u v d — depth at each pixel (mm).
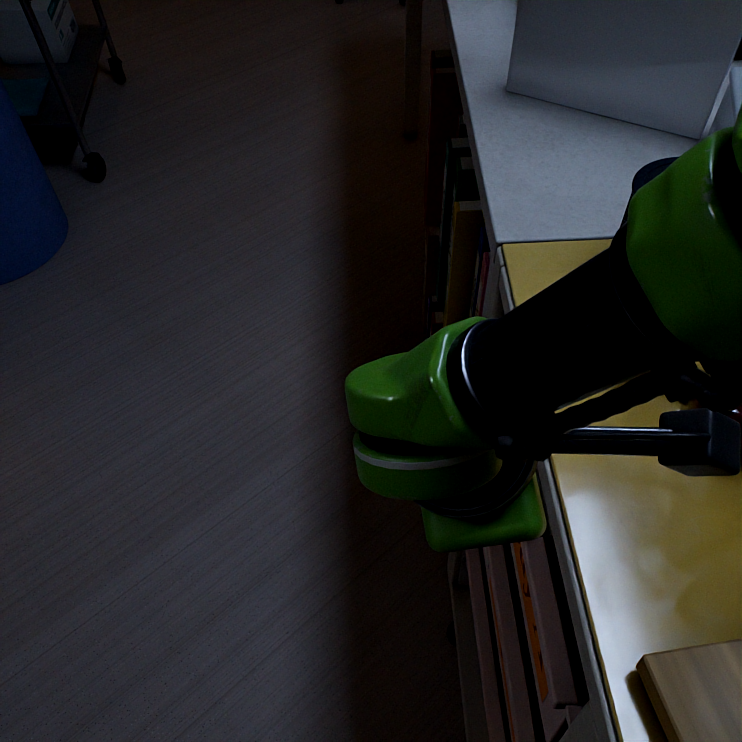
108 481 1558
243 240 2096
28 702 1271
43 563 1438
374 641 1317
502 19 982
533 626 674
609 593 444
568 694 547
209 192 2255
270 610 1359
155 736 1227
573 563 462
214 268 2016
